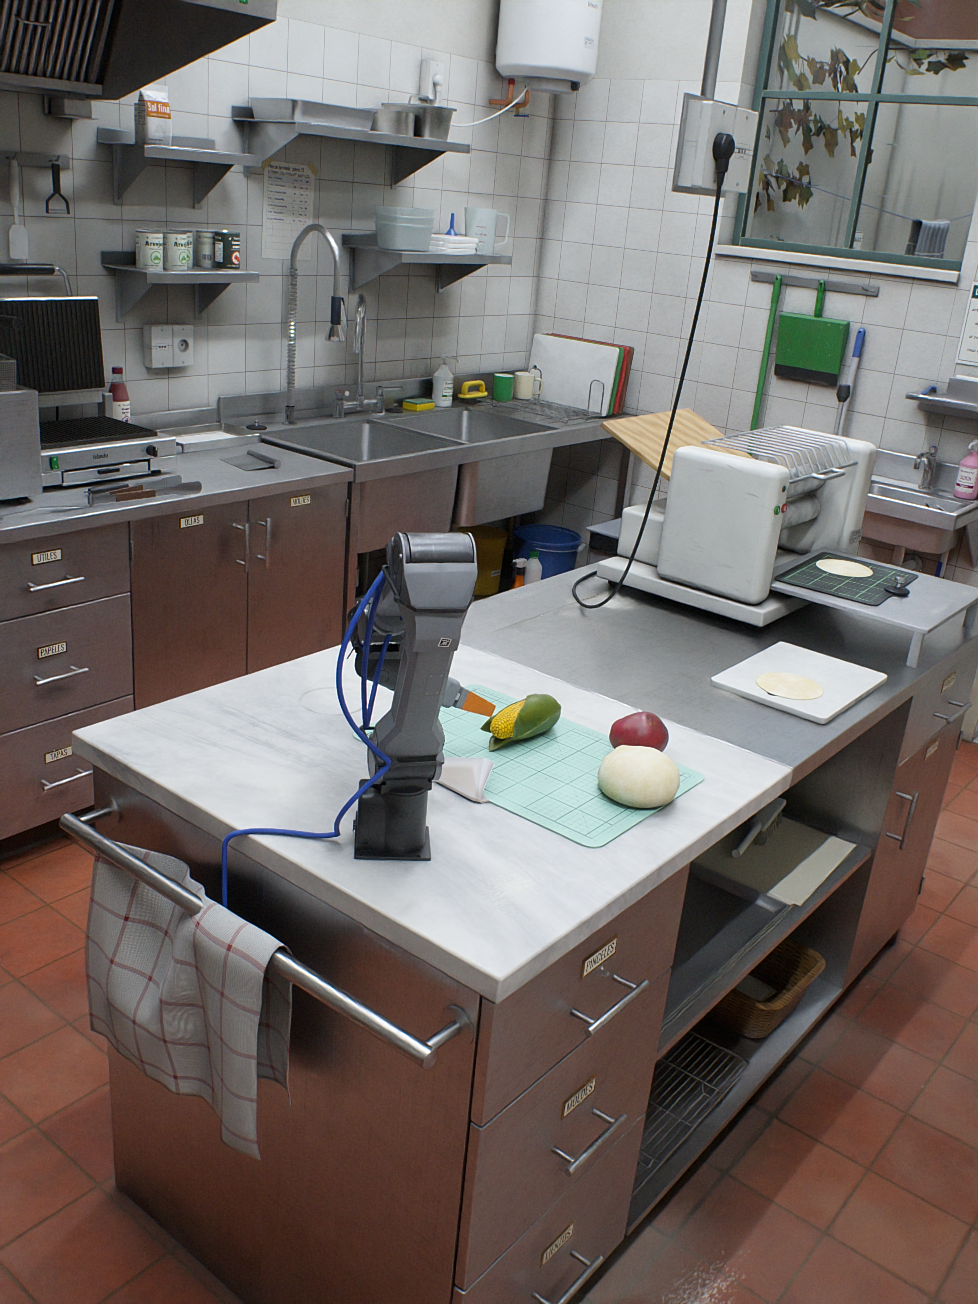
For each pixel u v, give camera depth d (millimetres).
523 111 4405
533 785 1641
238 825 1477
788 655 2192
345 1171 1544
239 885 1536
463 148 3815
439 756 1406
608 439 4755
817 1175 2167
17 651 2684
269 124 3409
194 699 1814
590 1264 1680
